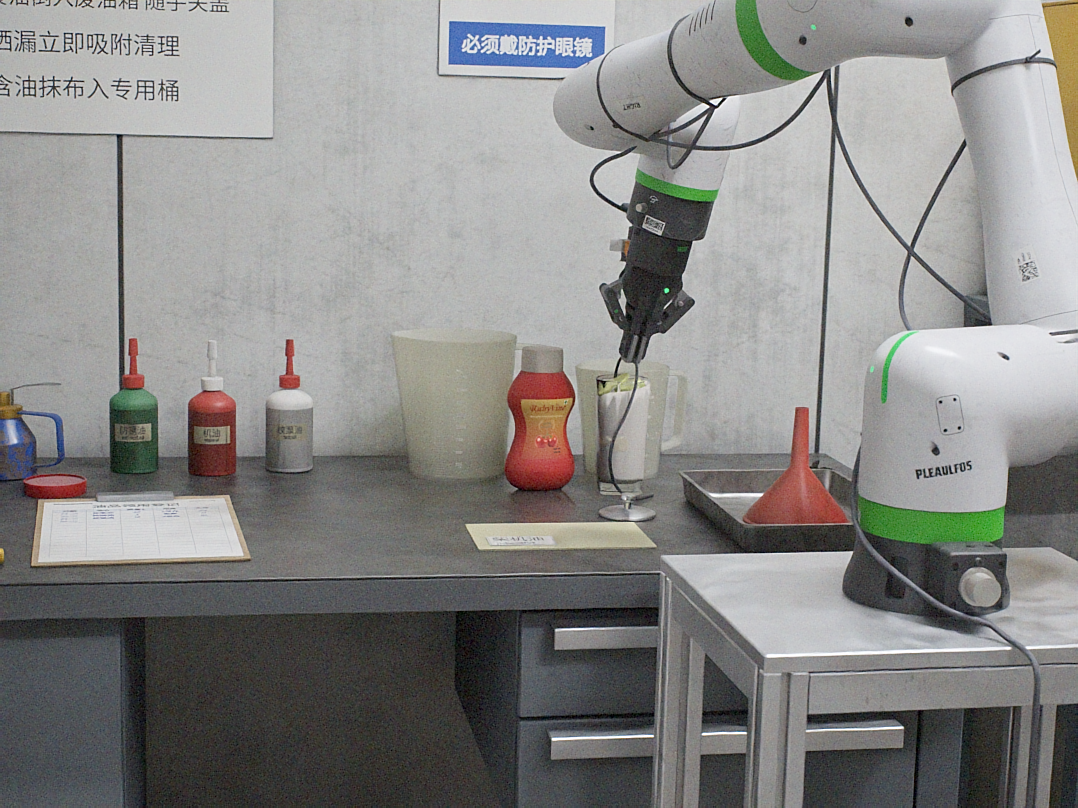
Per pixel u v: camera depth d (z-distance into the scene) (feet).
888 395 5.467
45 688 6.208
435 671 8.556
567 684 6.523
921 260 6.332
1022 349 5.568
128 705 6.563
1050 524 8.965
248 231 8.078
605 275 8.383
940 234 8.624
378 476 7.840
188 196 8.009
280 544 6.601
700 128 6.520
